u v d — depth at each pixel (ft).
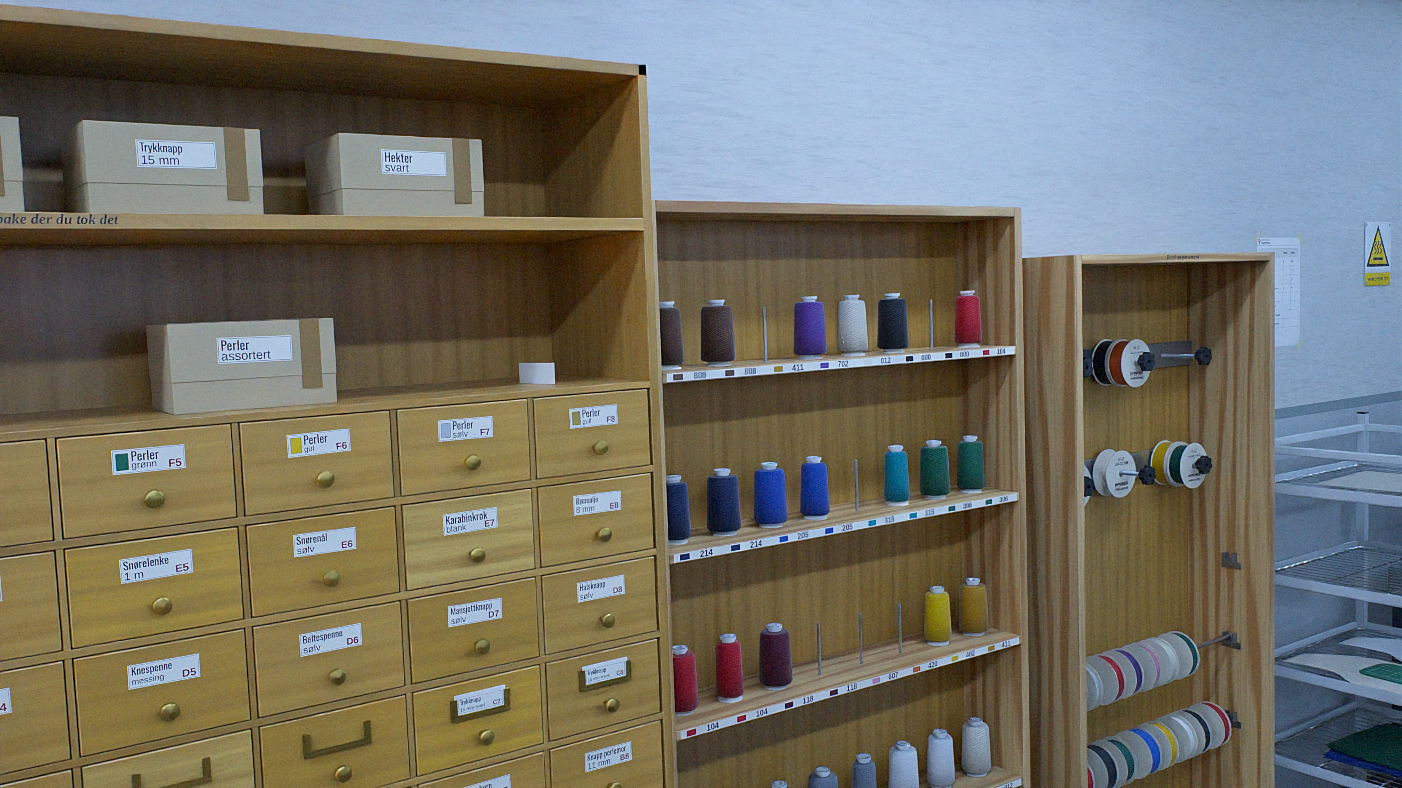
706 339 6.902
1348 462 11.405
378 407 5.091
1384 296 11.944
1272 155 10.714
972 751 8.289
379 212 5.244
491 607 5.422
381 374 6.130
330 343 5.139
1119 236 9.539
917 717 8.439
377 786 5.158
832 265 7.818
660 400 6.478
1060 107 9.072
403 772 5.221
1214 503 9.879
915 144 8.240
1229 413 9.711
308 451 4.926
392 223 5.091
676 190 7.153
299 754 4.961
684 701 6.841
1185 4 9.896
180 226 4.617
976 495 8.067
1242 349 9.579
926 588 8.435
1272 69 10.655
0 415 5.133
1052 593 8.379
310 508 4.949
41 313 5.253
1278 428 10.960
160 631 4.637
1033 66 8.882
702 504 7.315
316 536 4.960
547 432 5.546
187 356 4.826
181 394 4.823
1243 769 9.842
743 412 7.461
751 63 7.424
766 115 7.507
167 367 4.837
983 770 8.288
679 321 6.735
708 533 7.092
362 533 5.072
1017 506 8.167
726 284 7.345
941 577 8.515
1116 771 8.782
